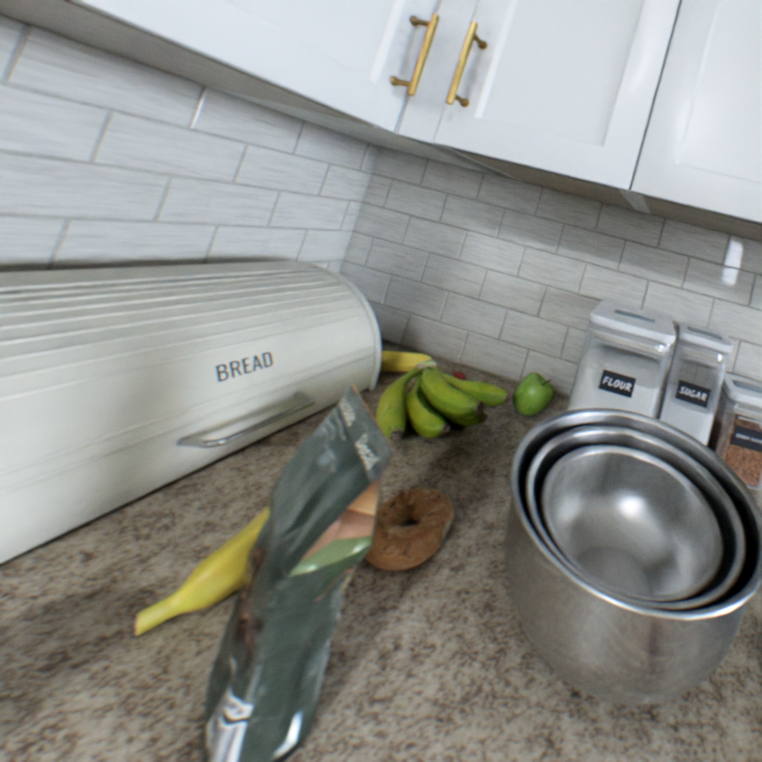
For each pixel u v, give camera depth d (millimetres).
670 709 301
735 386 671
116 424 337
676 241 796
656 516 454
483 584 360
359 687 267
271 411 466
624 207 806
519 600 294
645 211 766
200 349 413
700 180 485
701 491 447
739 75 504
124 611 275
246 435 441
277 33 358
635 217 809
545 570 280
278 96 454
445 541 394
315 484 244
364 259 852
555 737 267
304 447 279
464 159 710
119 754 214
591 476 463
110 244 492
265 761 216
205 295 461
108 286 407
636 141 498
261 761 215
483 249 830
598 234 812
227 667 241
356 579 336
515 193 838
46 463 297
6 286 350
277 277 572
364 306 644
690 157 498
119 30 302
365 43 458
